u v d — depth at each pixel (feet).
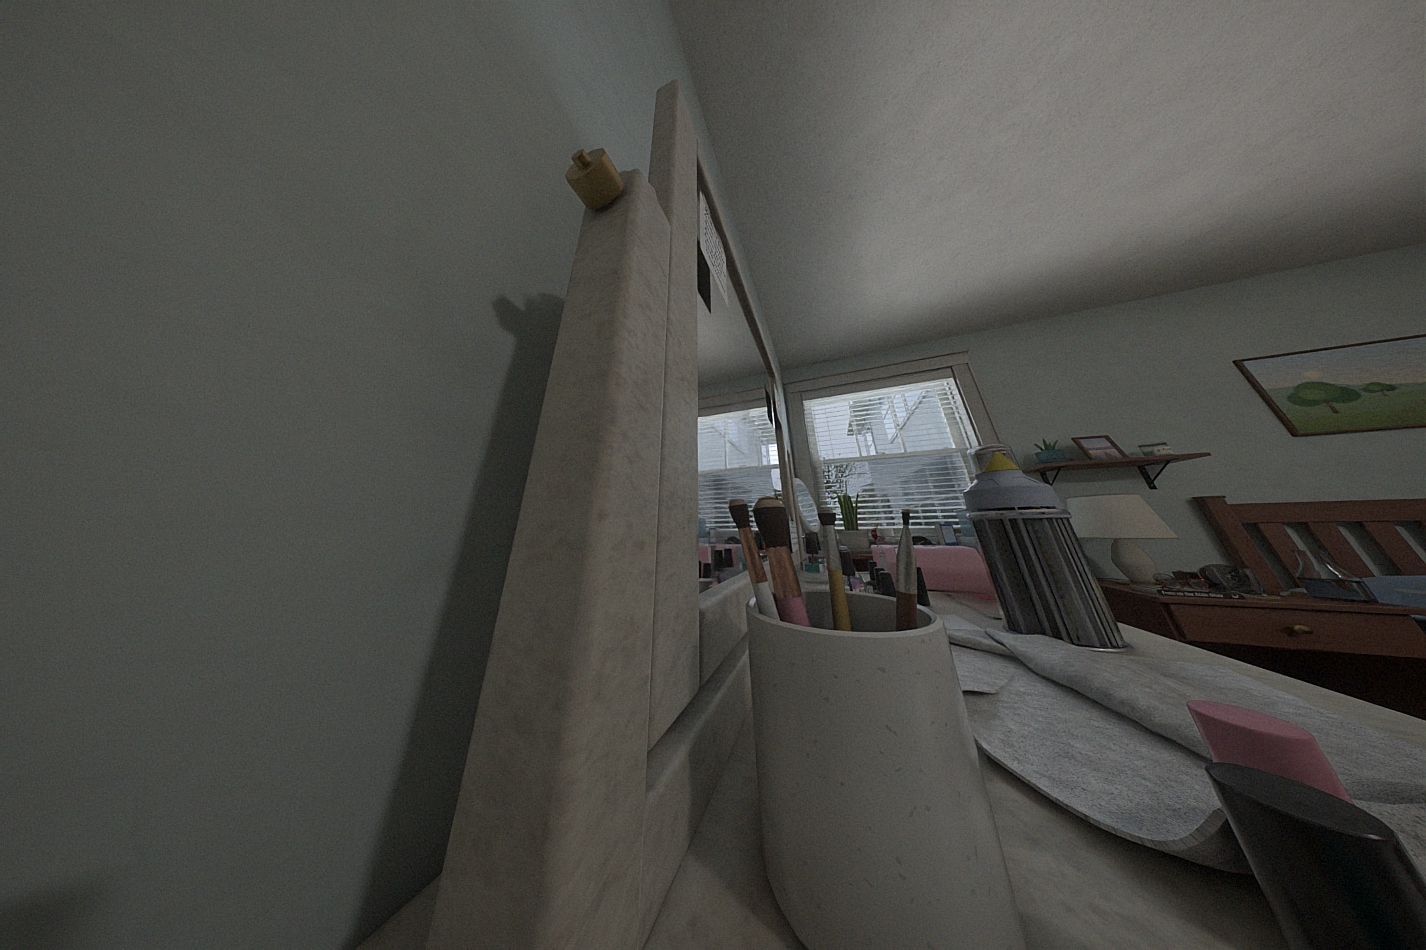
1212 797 0.407
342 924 0.298
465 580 0.441
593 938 0.207
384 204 0.419
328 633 0.317
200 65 0.297
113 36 0.259
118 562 0.229
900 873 0.247
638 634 0.302
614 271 0.402
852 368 6.588
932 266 4.424
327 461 0.335
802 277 4.590
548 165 0.741
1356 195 3.535
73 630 0.213
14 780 0.192
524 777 0.218
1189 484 4.185
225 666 0.262
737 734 0.541
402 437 0.399
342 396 0.353
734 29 2.314
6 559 0.199
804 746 0.300
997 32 2.342
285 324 0.322
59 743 0.204
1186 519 4.087
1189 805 0.395
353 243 0.383
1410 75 2.592
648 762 0.357
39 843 0.195
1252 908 0.294
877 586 1.331
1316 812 0.201
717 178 2.994
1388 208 3.685
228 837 0.252
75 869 0.203
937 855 0.250
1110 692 0.603
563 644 0.243
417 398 0.421
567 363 0.371
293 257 0.334
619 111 1.158
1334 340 4.141
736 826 0.381
